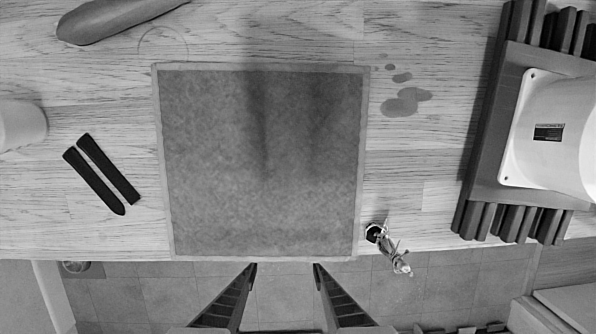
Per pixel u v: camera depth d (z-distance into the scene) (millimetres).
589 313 1214
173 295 1364
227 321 112
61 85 266
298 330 1442
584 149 186
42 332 1184
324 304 142
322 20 262
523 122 241
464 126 292
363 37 267
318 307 1410
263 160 290
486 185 270
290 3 257
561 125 202
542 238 301
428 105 285
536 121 227
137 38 259
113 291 1349
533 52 240
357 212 308
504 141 260
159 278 1338
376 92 280
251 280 160
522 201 276
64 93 268
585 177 192
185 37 261
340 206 305
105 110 274
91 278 1323
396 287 1399
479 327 1494
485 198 274
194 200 298
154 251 314
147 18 238
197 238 309
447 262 1376
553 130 208
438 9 262
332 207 305
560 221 296
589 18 267
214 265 1329
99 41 258
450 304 1442
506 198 275
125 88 270
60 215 299
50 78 263
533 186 267
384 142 293
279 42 265
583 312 1224
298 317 1421
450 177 305
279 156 290
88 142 276
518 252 1382
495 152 262
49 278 1250
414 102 283
